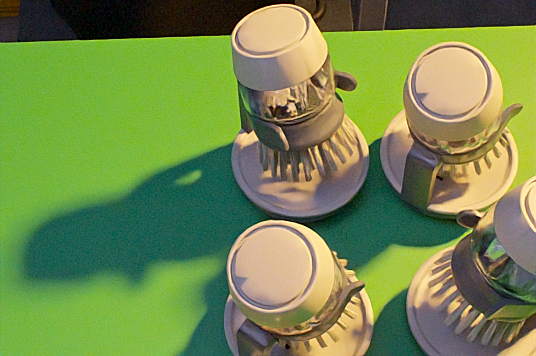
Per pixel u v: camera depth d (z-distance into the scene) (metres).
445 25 1.834
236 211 0.780
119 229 0.773
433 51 0.680
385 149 0.776
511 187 0.789
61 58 0.846
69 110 0.822
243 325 0.655
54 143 0.808
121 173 0.795
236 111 0.821
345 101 0.826
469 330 0.712
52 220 0.776
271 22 0.692
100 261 0.760
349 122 0.754
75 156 0.802
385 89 0.831
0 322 0.738
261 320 0.617
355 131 0.749
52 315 0.740
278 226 0.617
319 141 0.717
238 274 0.611
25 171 0.796
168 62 0.844
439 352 0.704
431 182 0.724
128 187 0.789
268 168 0.749
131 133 0.812
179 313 0.741
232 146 0.806
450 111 0.665
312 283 0.603
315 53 0.685
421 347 0.705
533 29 0.859
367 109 0.822
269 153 0.778
